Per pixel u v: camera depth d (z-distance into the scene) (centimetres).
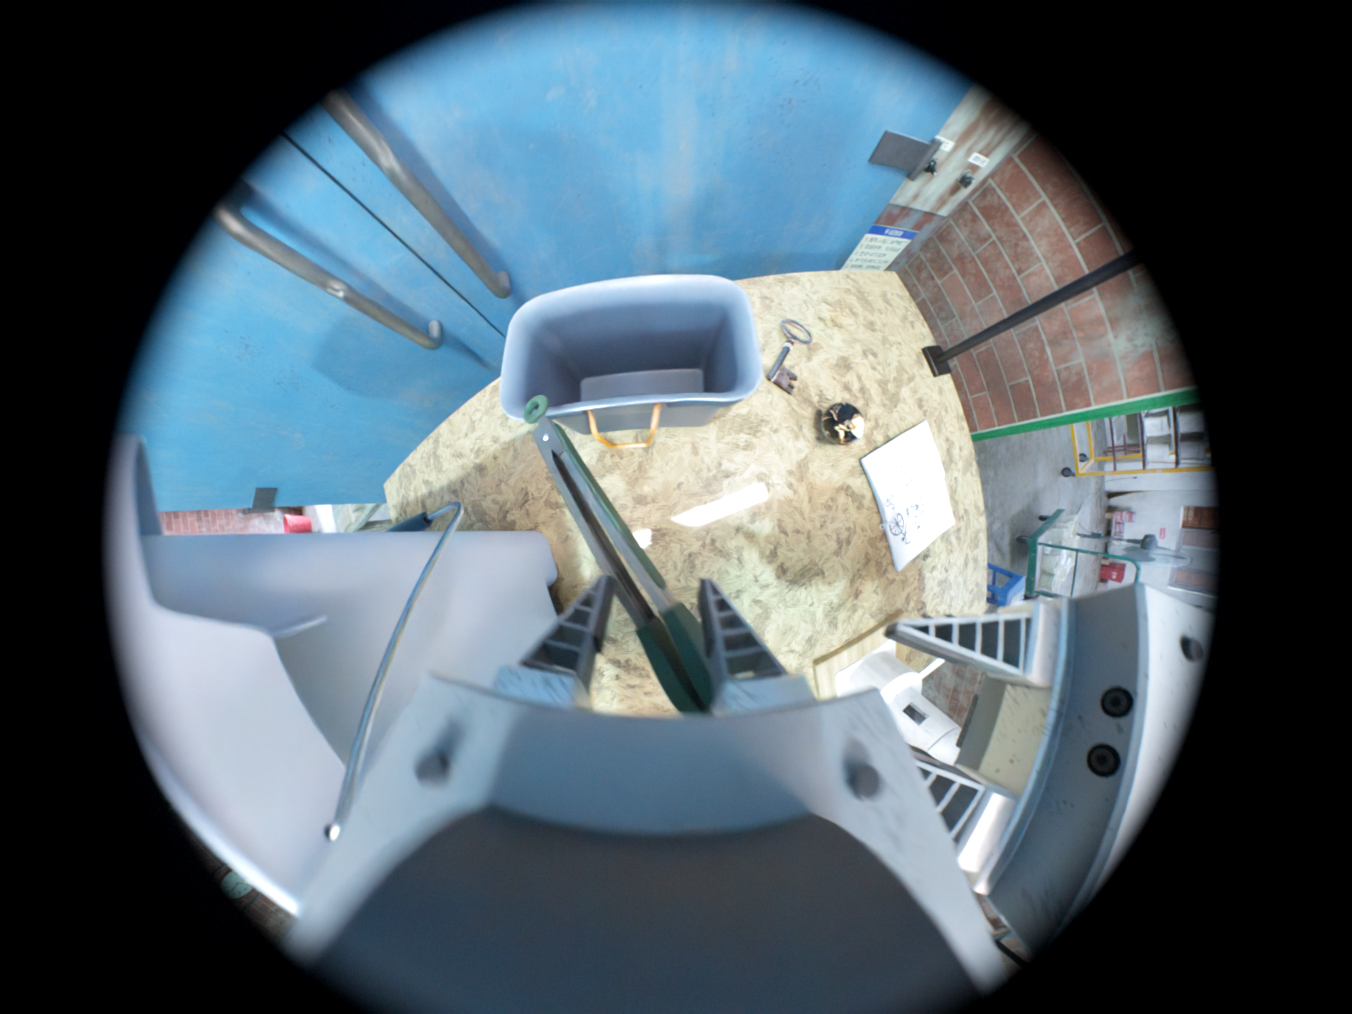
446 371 34.0
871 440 27.8
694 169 13.1
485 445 30.8
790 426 28.5
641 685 34.6
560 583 32.9
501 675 5.7
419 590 8.6
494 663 15.9
